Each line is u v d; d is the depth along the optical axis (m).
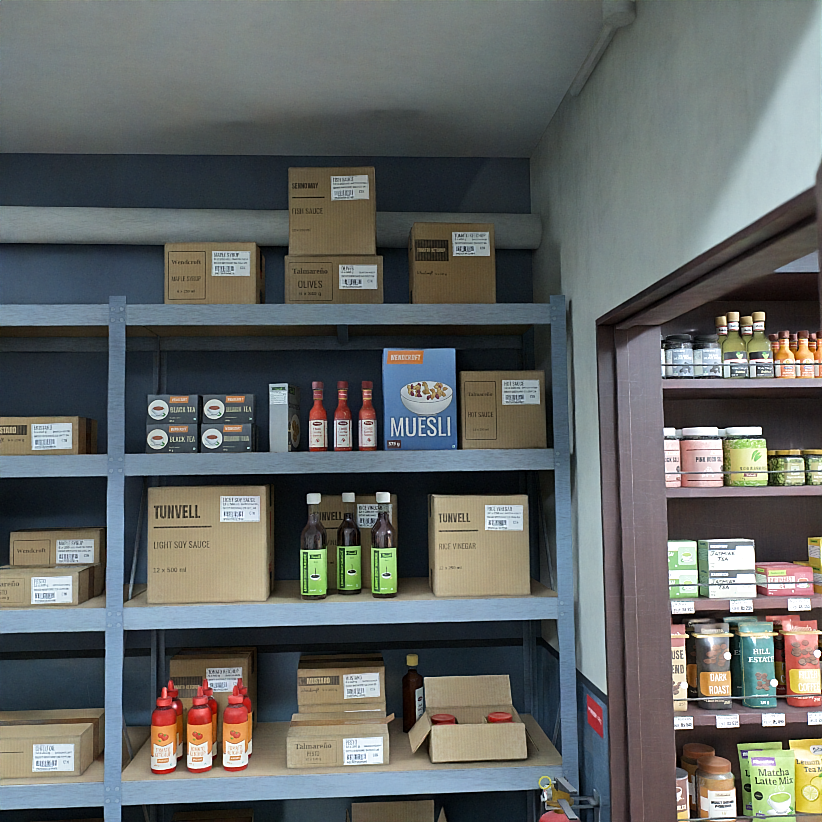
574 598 2.198
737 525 2.639
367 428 2.179
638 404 1.958
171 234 2.477
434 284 2.218
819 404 2.683
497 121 2.411
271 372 2.597
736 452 2.316
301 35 1.919
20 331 2.433
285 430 2.176
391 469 2.127
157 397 2.154
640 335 1.970
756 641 2.275
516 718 2.251
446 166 2.677
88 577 2.188
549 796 1.982
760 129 1.175
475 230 2.239
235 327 2.418
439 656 2.567
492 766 2.106
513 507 2.190
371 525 2.353
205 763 2.094
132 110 2.303
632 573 1.917
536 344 2.622
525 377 2.217
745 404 2.668
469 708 2.311
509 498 2.192
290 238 2.211
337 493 2.583
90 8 1.795
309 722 2.222
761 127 1.172
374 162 2.663
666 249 1.531
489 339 2.623
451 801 2.538
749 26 1.205
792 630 2.308
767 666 2.272
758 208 1.183
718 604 2.231
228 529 2.143
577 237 2.133
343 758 2.120
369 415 2.182
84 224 2.452
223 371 2.588
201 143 2.542
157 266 2.598
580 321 2.113
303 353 2.607
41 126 2.401
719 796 2.235
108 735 2.037
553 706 2.444
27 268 2.574
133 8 1.797
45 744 2.077
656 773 1.900
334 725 2.201
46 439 2.130
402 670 2.557
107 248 2.593
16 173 2.592
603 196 1.910
